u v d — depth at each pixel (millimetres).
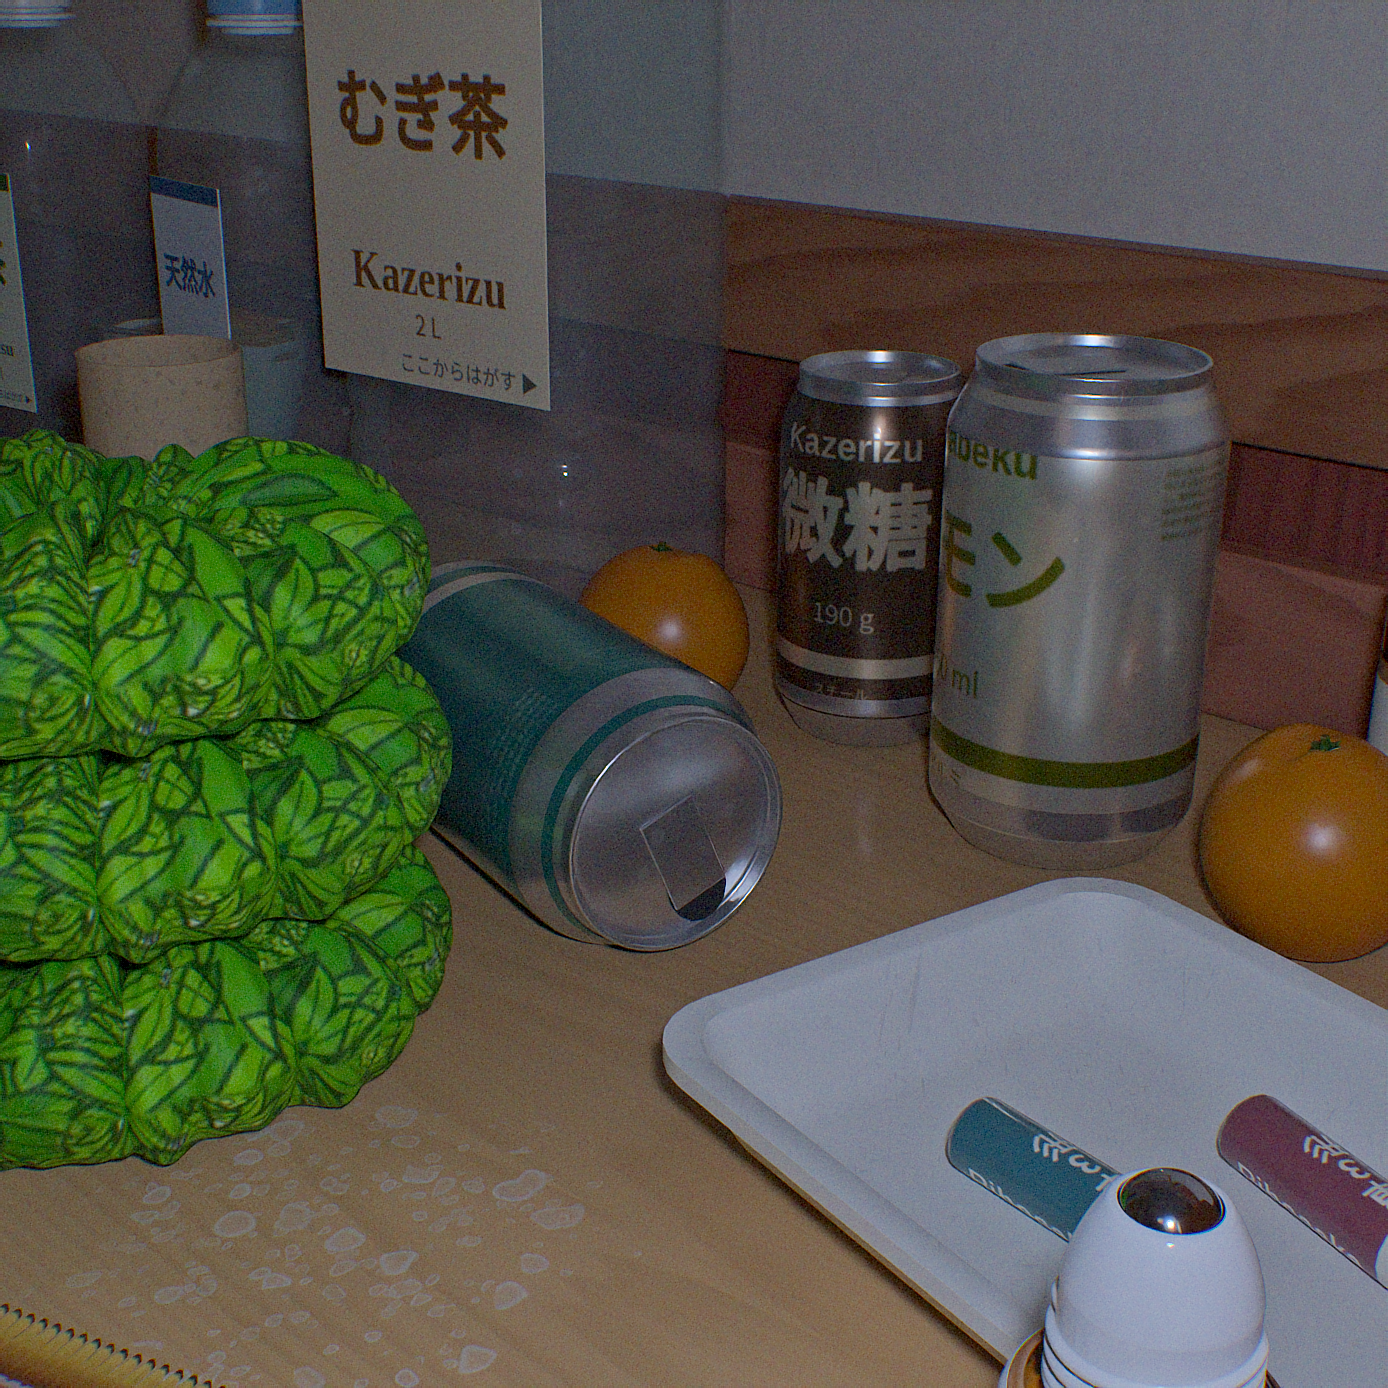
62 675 319
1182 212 561
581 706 419
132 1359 311
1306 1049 376
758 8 642
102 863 339
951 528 465
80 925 338
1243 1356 210
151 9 863
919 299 608
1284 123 534
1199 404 442
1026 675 456
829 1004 382
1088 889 418
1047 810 466
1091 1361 212
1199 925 403
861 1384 310
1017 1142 343
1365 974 433
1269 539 562
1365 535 542
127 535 339
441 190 550
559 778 414
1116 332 565
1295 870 414
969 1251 336
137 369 477
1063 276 572
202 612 330
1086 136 575
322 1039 363
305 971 368
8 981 366
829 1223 348
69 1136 346
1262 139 539
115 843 341
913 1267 302
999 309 590
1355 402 523
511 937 446
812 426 521
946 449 467
